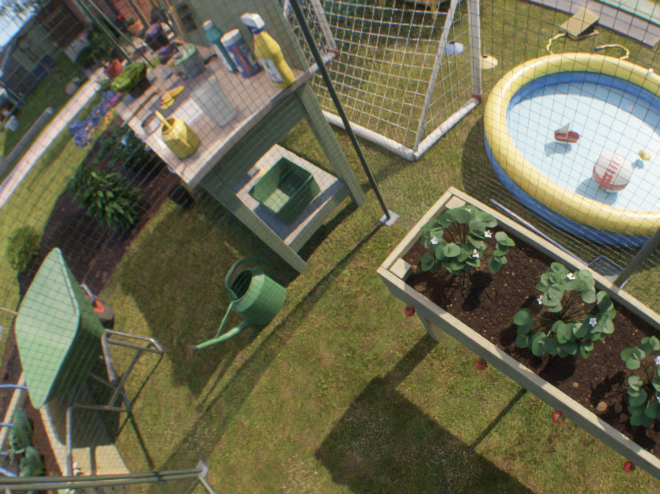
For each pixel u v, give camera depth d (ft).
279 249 4.735
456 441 4.642
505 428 4.670
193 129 3.067
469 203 2.980
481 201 5.731
